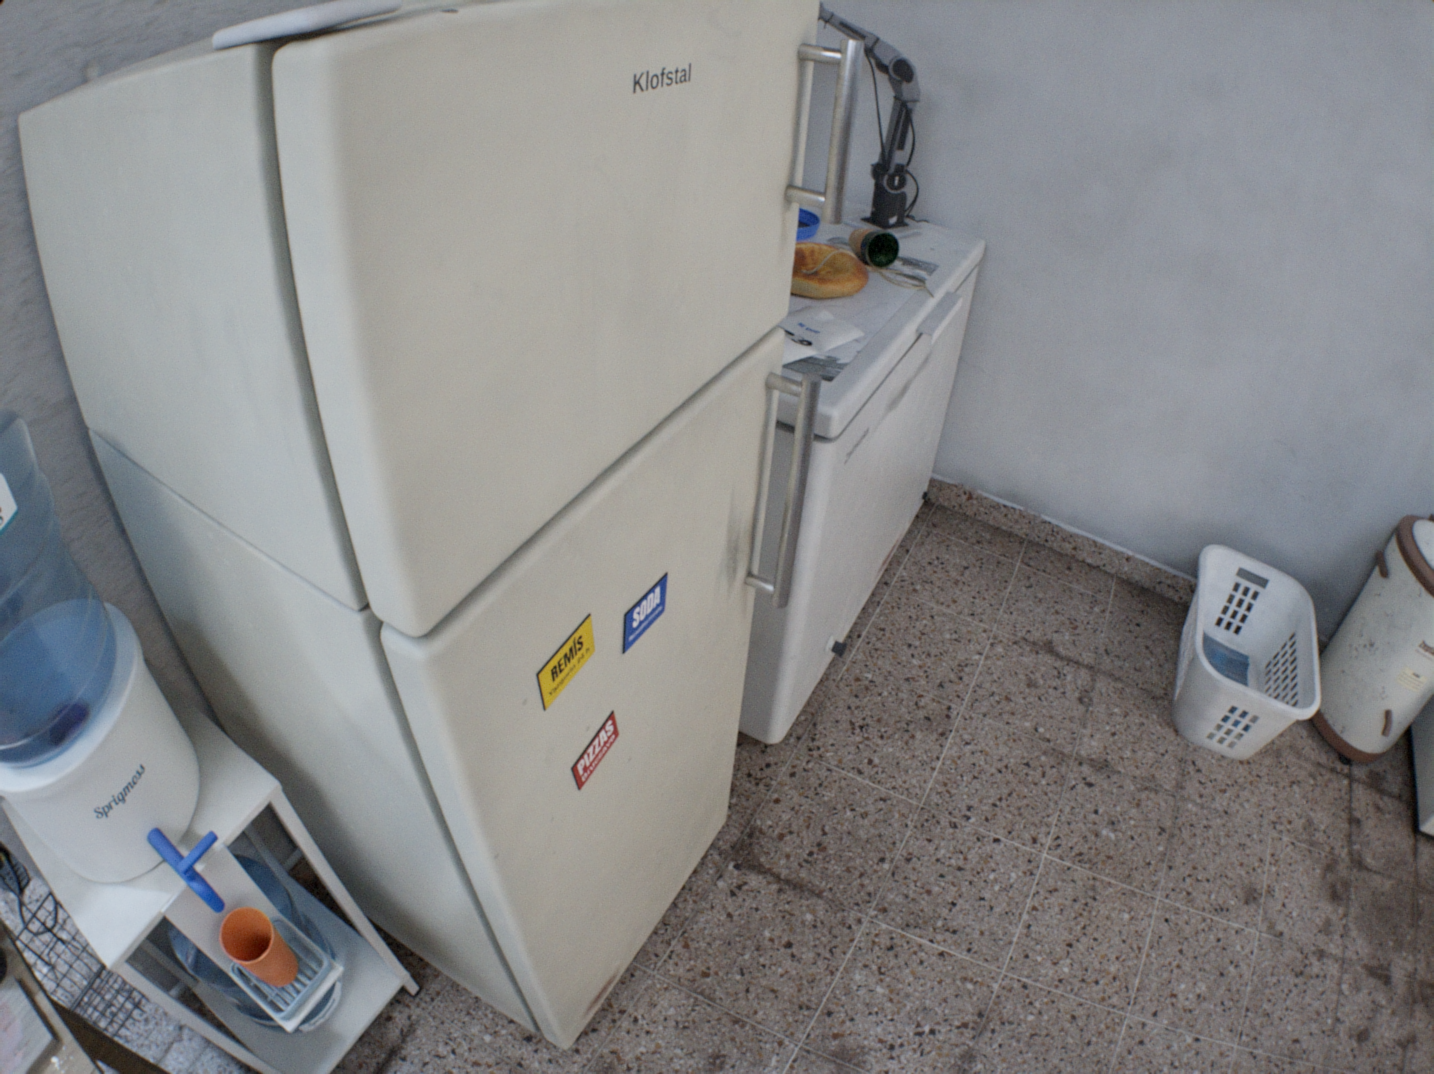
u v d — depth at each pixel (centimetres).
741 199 69.4
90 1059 58.5
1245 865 154.8
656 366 67.8
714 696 119.1
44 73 48.7
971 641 206.6
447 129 36.7
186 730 85.9
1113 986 135.6
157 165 37.8
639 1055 126.2
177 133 35.1
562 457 60.2
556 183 46.7
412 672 55.1
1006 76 164.7
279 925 86.2
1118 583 226.7
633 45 46.6
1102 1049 125.2
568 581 67.9
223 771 82.6
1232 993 130.5
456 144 37.9
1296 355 164.7
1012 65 162.1
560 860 88.2
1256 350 170.7
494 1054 123.3
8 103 46.4
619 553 74.6
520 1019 121.6
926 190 194.1
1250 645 205.3
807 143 201.4
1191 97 143.3
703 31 52.5
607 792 93.9
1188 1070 118.6
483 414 49.8
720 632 110.4
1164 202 163.3
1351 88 116.4
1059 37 151.5
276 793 83.0
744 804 168.4
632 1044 127.8
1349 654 168.8
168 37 61.5
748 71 60.8
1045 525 232.8
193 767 79.4
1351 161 127.6
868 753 179.6
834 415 120.9
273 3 72.1
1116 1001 132.9
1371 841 155.4
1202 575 190.0
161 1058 106.4
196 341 46.1
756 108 64.7
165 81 33.0
